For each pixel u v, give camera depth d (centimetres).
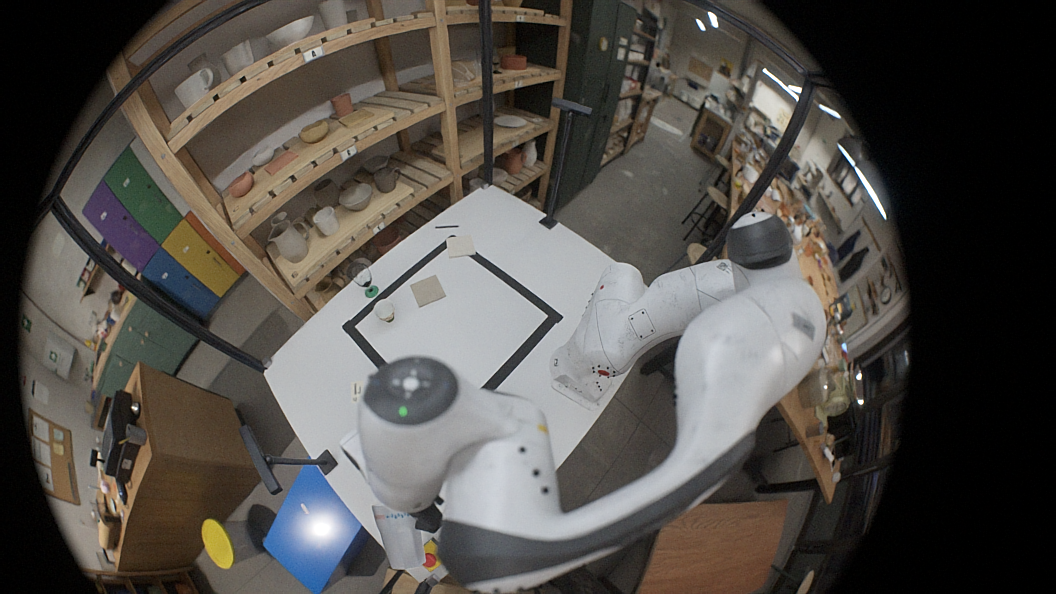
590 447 137.1
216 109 28.8
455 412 18.3
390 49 68.1
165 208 100.3
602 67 97.5
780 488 77.6
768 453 112.4
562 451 71.9
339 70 66.0
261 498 130.5
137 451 53.3
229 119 49.8
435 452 18.8
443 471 22.5
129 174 55.8
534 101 130.9
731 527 67.9
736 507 71.7
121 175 49.4
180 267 137.9
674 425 135.8
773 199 115.3
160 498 61.6
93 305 77.5
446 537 16.1
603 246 191.5
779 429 117.0
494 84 82.3
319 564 90.2
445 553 15.1
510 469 18.5
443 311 91.7
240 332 181.7
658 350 156.0
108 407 111.1
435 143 118.7
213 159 55.4
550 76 95.9
